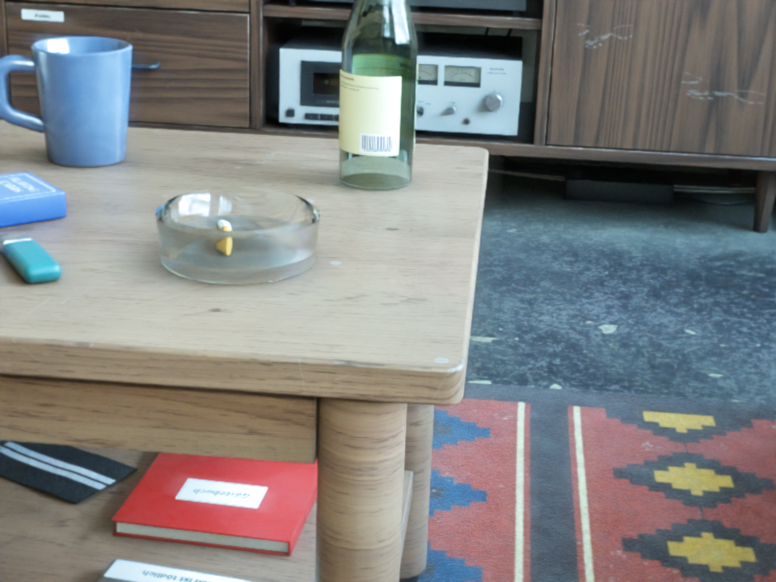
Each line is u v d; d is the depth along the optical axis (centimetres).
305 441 83.4
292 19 270.1
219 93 242.1
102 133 111.5
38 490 115.7
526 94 283.3
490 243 235.0
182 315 81.4
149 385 83.2
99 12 239.2
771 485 153.1
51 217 98.2
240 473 116.8
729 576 134.6
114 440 84.7
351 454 81.5
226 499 112.4
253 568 105.2
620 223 248.9
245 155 117.8
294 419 83.0
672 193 259.8
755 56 230.5
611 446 161.1
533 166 283.8
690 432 165.4
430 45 248.6
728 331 199.2
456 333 80.2
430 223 100.8
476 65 237.5
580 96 235.9
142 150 118.2
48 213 97.9
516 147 240.1
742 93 232.9
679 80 233.2
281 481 115.7
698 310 207.1
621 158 238.9
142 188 107.0
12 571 103.6
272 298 84.7
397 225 100.0
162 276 87.8
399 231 98.6
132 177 109.9
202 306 82.9
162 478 115.5
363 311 83.1
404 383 75.7
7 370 77.9
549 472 154.3
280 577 104.1
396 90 105.9
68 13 239.9
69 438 85.0
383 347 77.7
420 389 75.7
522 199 261.7
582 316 203.0
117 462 120.1
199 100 242.9
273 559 106.5
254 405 82.9
